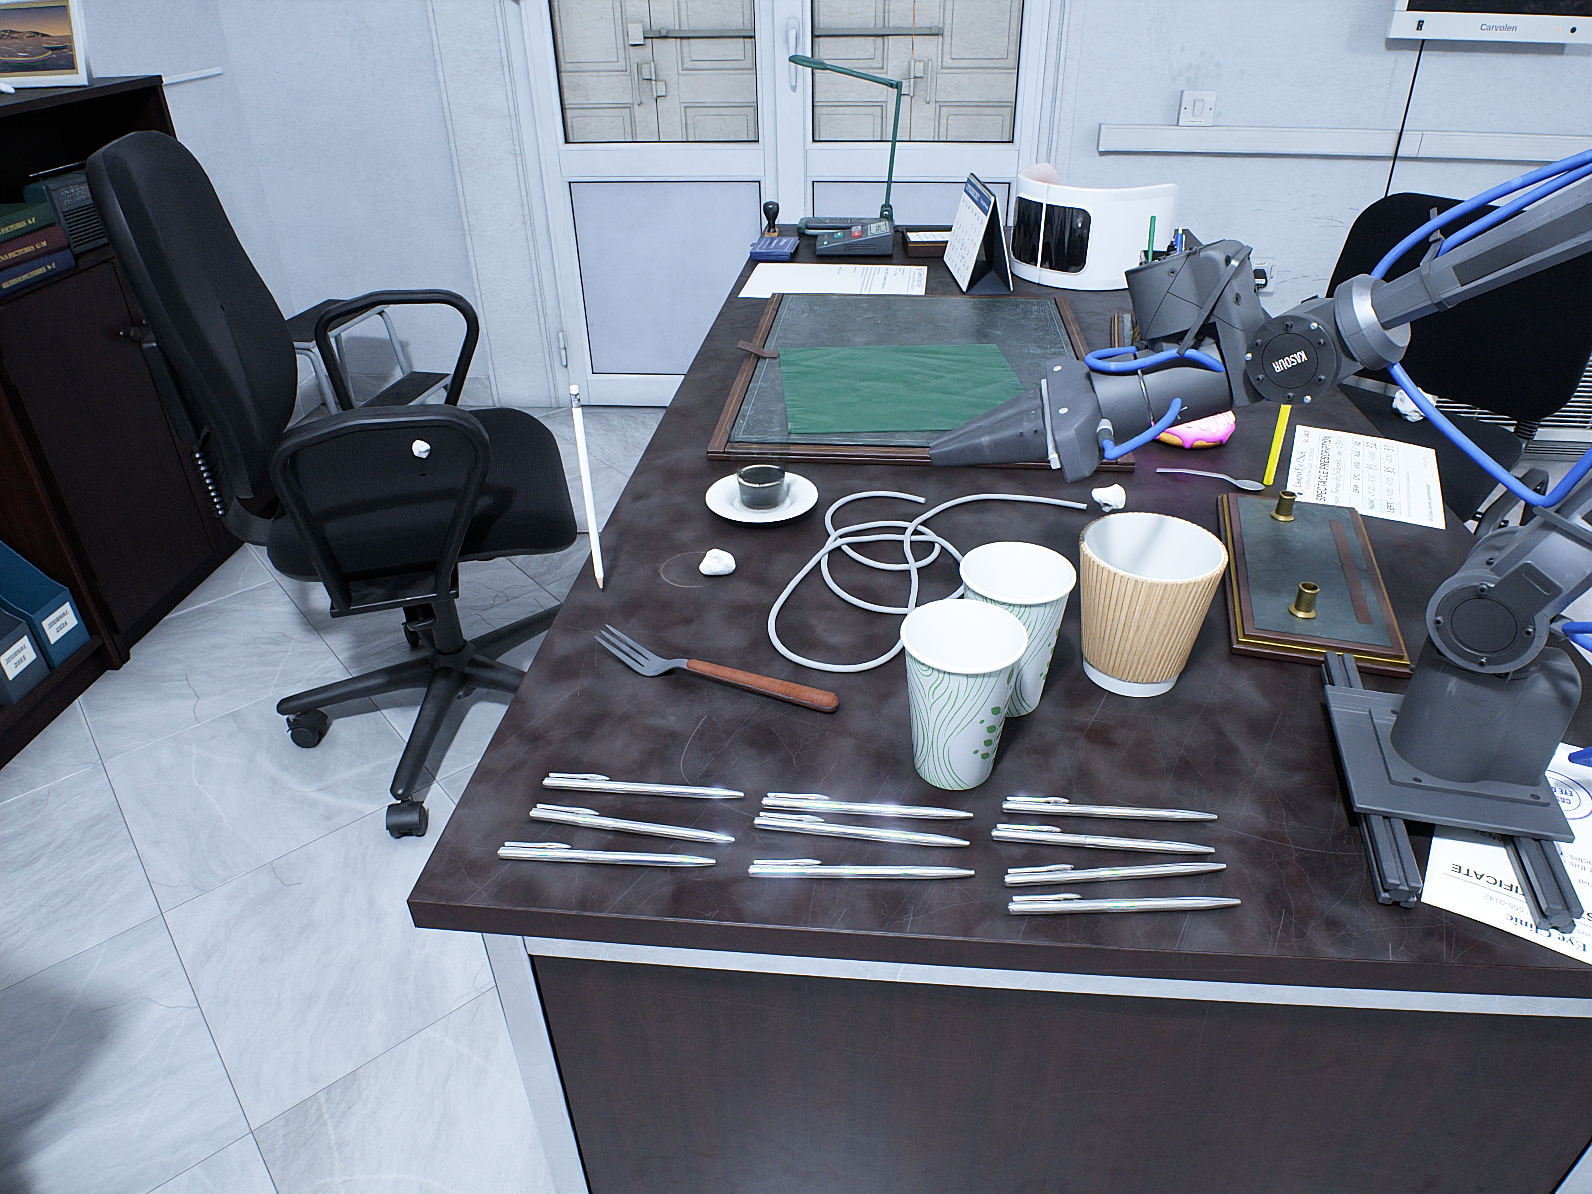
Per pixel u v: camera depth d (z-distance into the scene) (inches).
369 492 64.93
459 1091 51.40
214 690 80.02
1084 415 26.27
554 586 92.37
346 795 69.82
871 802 26.89
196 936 59.71
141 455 83.03
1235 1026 25.68
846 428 45.83
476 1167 48.08
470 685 74.36
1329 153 103.74
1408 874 23.33
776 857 25.32
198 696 79.38
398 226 118.42
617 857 25.04
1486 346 74.65
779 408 47.99
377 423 52.67
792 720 29.77
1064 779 27.49
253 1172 47.79
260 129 113.88
